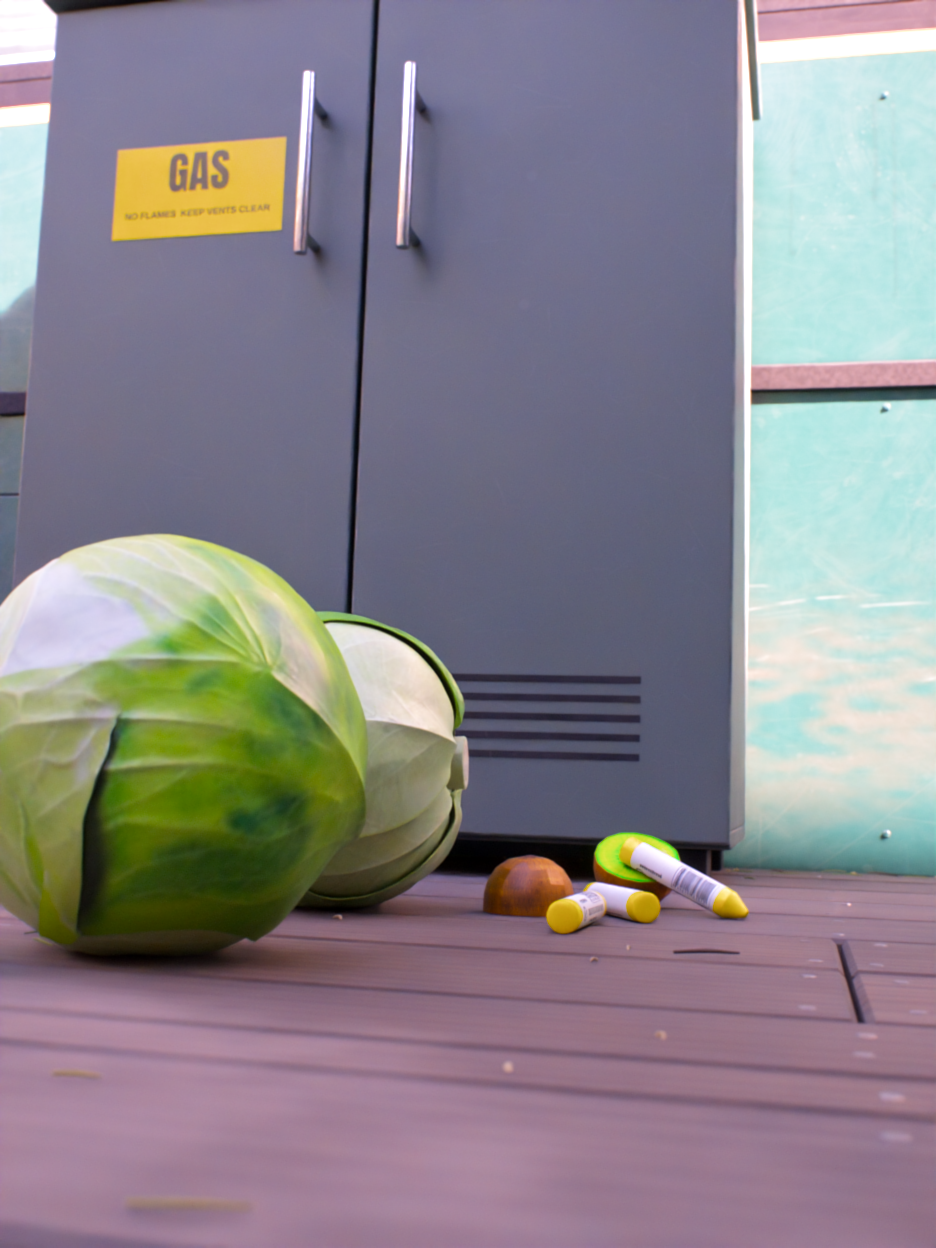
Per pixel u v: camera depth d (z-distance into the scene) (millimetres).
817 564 1511
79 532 1286
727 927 796
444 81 1258
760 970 600
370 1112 315
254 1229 229
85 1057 364
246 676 529
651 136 1208
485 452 1207
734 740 1195
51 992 470
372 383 1239
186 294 1291
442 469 1214
